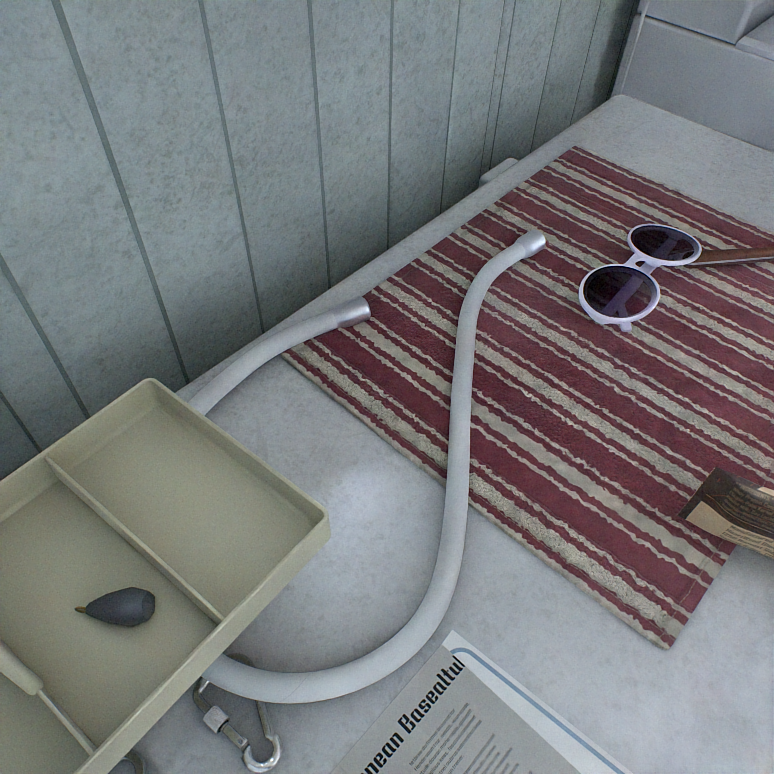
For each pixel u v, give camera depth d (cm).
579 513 45.0
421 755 36.1
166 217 53.6
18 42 39.5
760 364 53.8
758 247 62.9
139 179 50.0
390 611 41.0
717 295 58.7
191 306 60.9
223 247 59.9
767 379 52.8
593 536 44.0
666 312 57.3
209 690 38.0
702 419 50.2
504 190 68.7
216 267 60.6
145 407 42.4
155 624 34.1
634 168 71.5
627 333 55.7
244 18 49.3
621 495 46.0
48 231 47.0
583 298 56.3
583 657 39.5
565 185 68.7
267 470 37.6
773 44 79.1
